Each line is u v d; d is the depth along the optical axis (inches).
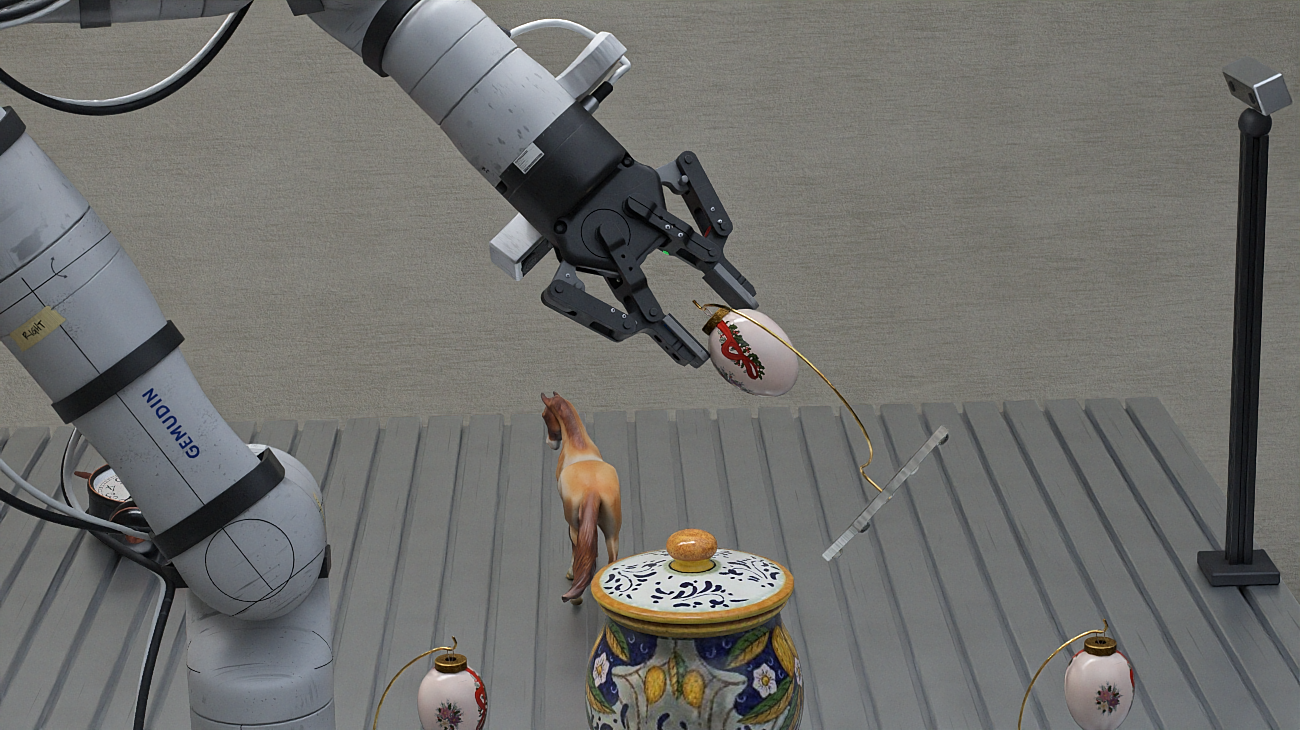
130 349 67.17
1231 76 94.29
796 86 126.76
